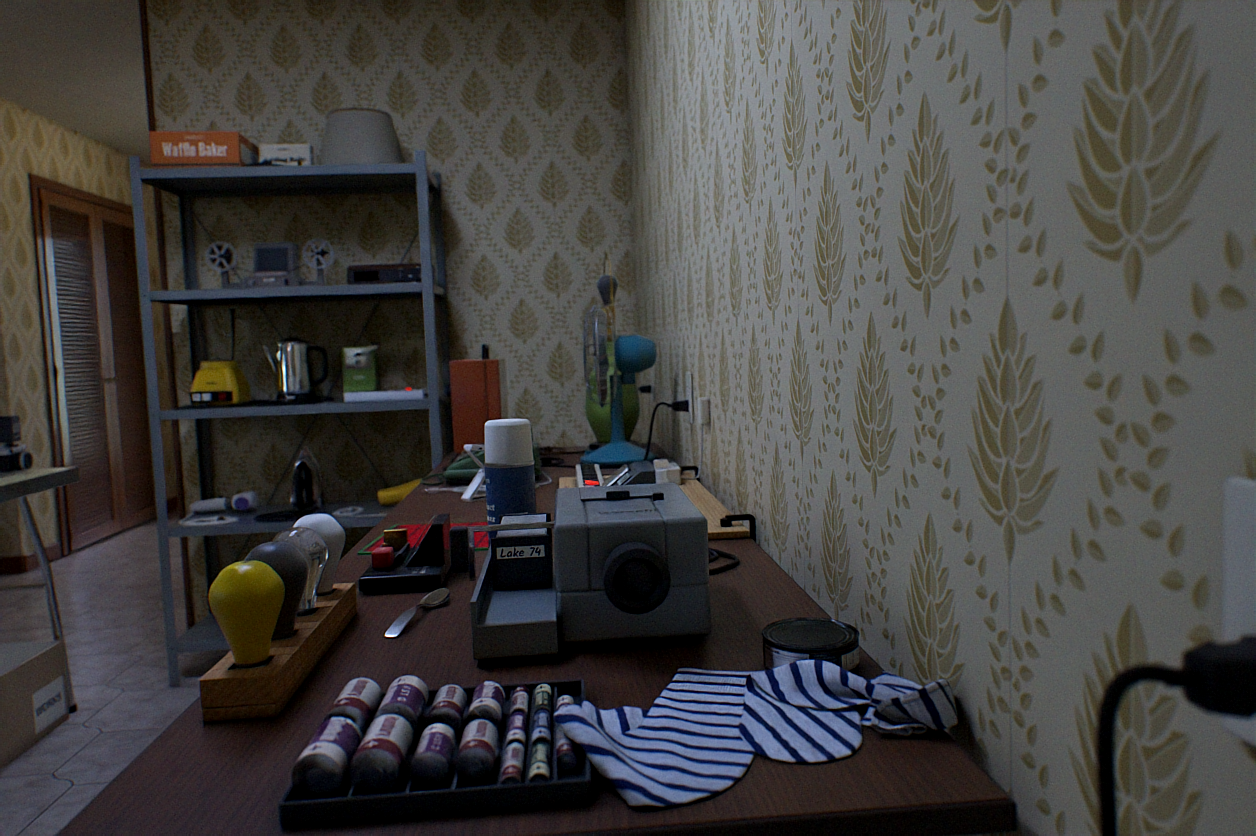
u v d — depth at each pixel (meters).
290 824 0.582
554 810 0.591
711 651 0.882
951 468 0.701
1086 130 0.506
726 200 1.566
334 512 3.146
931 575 0.749
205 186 3.224
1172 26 0.433
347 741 0.637
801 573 1.169
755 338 1.382
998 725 0.642
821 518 1.066
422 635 0.966
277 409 2.990
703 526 0.899
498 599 0.945
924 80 0.720
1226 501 0.403
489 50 3.355
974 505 0.665
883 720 0.684
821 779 0.619
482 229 3.399
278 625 0.852
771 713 0.717
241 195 3.305
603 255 3.442
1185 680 0.369
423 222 2.981
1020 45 0.572
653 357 2.292
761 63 1.266
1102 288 0.497
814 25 1.009
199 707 0.790
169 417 2.964
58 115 5.157
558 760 0.634
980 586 0.661
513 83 3.370
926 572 0.759
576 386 3.469
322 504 3.276
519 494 1.207
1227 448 0.409
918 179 0.740
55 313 5.149
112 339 5.795
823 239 1.009
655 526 0.895
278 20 3.288
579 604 0.894
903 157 0.770
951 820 0.580
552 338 3.449
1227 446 0.409
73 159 5.458
